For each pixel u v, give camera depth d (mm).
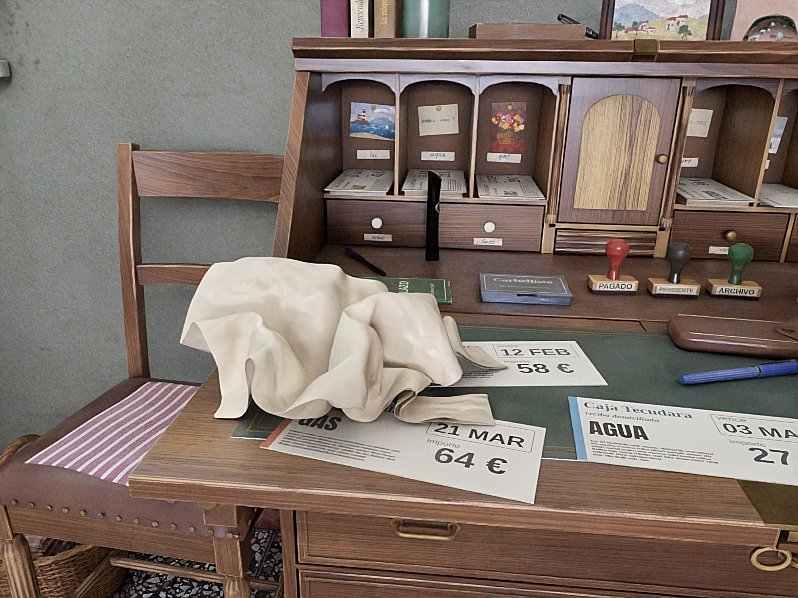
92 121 1203
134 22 1132
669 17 926
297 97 862
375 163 1157
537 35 913
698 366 625
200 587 1323
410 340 547
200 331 553
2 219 1295
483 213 992
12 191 1271
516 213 987
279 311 585
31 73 1183
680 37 926
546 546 871
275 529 1491
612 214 972
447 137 1128
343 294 610
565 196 970
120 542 907
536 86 1083
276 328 589
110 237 1285
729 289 808
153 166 1161
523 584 898
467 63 856
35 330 1381
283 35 1114
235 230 1252
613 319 745
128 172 1152
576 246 993
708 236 969
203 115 1178
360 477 451
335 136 1080
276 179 1126
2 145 1239
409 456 474
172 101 1175
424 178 1053
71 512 893
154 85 1168
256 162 1130
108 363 1392
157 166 1161
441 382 553
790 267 947
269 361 470
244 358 548
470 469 460
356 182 1026
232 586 894
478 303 786
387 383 551
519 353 647
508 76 917
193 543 880
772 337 644
